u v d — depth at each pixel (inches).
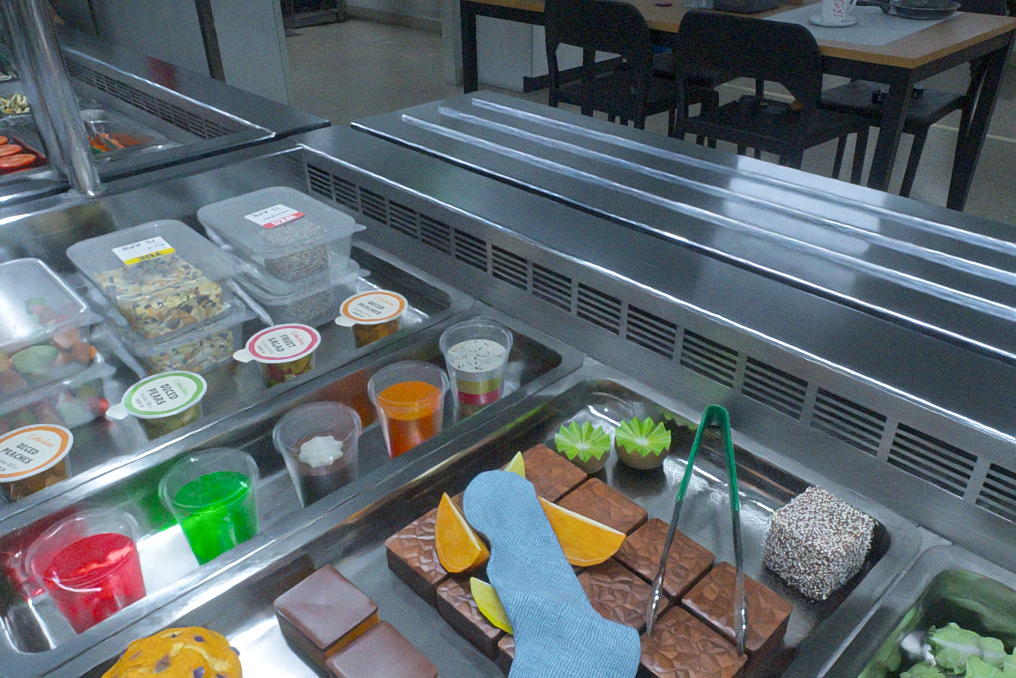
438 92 185.42
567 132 43.06
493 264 33.38
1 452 25.87
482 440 26.48
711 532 24.61
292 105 162.57
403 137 42.68
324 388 29.34
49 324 30.28
